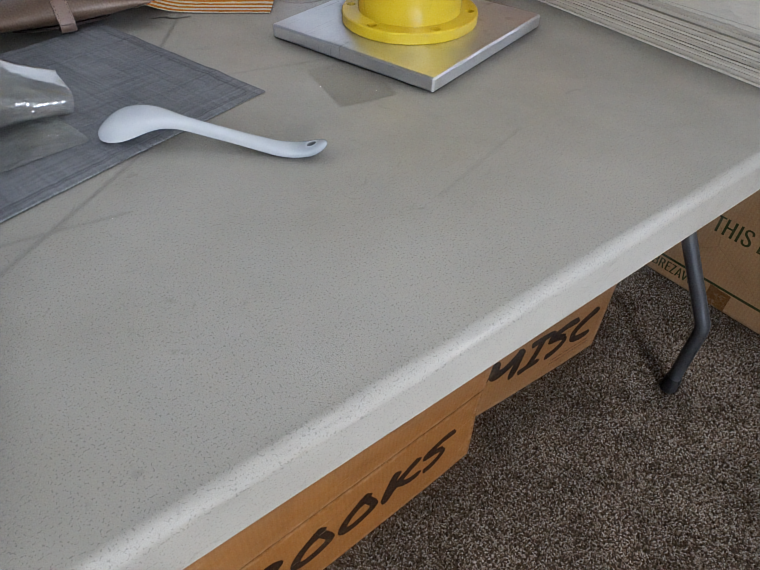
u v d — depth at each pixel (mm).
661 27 514
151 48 511
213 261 312
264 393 251
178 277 303
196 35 537
